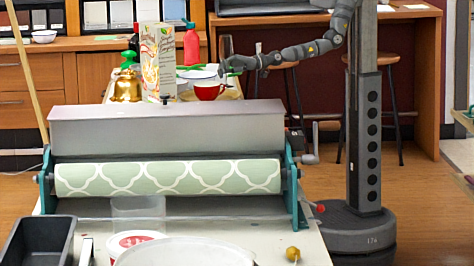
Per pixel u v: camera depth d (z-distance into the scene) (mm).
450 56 5925
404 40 5942
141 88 3819
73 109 2453
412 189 5138
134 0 5992
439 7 5876
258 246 2135
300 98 6096
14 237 2052
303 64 6051
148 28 3640
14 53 5711
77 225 2339
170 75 3608
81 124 2364
